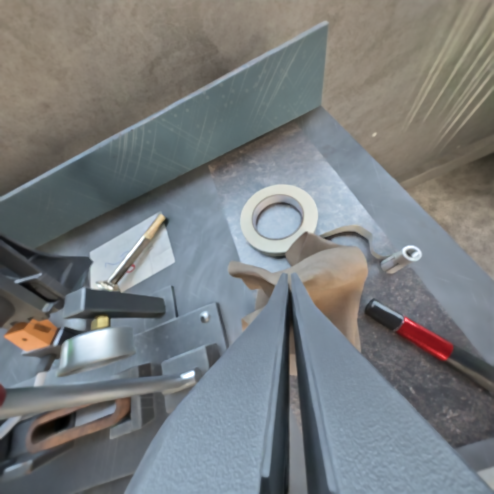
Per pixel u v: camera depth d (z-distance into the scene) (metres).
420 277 0.225
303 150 0.345
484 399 0.175
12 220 0.370
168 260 0.331
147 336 0.273
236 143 0.388
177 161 0.378
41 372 0.209
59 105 0.362
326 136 0.344
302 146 0.350
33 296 0.188
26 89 0.331
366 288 0.235
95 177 0.351
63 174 0.328
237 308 0.268
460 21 0.472
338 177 0.305
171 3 0.303
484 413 0.172
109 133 0.428
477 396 0.177
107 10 0.289
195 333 0.257
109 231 0.402
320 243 0.251
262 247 0.272
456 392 0.182
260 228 0.307
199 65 0.379
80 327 0.327
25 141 0.391
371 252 0.245
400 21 0.429
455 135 0.907
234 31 0.354
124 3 0.289
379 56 0.479
